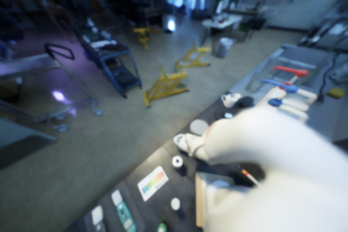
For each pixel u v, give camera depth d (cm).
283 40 391.0
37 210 114.2
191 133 66.9
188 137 42.3
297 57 146.1
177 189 49.2
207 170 53.9
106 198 47.6
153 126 172.5
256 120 14.1
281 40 391.8
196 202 45.6
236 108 79.7
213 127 28.9
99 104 205.3
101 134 164.8
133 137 160.7
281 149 12.1
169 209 45.2
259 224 9.7
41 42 396.9
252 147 14.1
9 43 382.7
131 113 190.4
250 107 80.2
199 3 540.3
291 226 9.1
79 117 186.1
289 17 431.7
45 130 171.2
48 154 148.0
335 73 97.7
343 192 10.0
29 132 133.1
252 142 13.9
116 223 43.0
